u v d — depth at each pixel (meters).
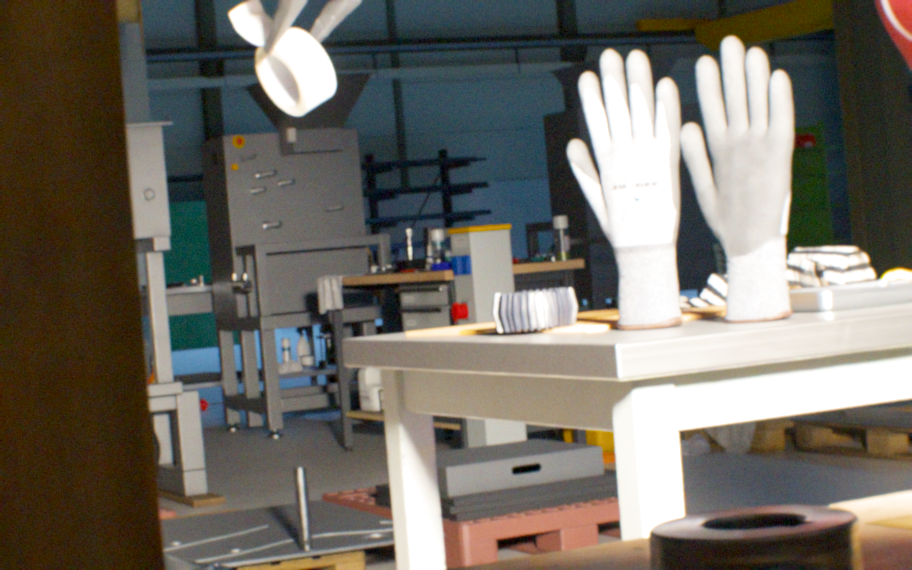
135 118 18.731
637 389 1.598
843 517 0.477
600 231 11.718
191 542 5.940
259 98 11.557
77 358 0.201
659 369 1.572
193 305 12.135
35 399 0.199
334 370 12.356
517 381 1.807
